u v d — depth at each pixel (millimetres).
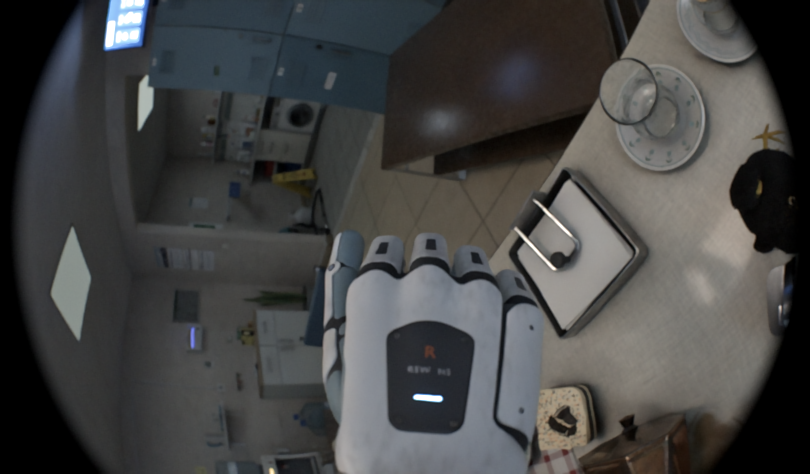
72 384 1303
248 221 4605
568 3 712
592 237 348
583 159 386
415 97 1428
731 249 213
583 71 698
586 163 382
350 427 97
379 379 109
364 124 3262
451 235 1931
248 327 3254
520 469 85
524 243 440
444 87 1234
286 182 4804
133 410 2237
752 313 182
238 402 2877
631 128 313
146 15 1398
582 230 360
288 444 2772
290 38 1815
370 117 3138
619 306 328
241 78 1886
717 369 205
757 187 144
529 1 839
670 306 271
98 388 1754
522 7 867
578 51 705
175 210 4185
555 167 427
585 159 383
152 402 2417
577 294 359
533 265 423
